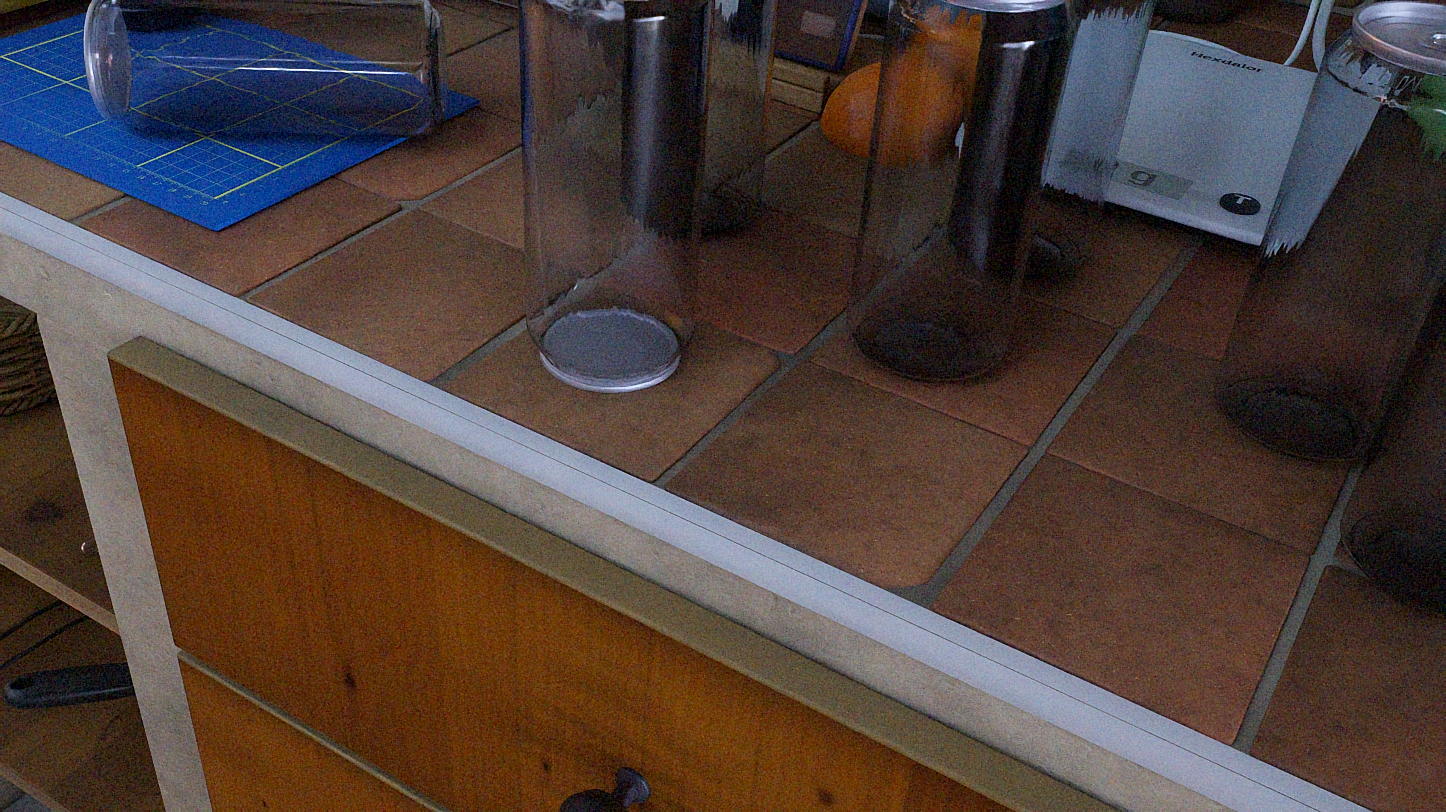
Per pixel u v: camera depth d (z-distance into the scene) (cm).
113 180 63.8
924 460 51.2
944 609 44.9
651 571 50.3
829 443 51.7
